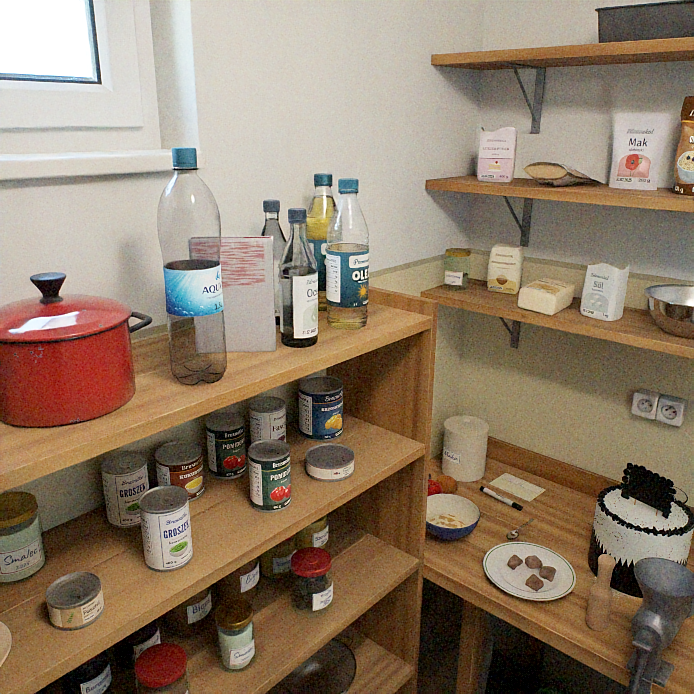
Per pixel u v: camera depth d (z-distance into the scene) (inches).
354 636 68.15
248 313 43.40
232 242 41.69
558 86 65.59
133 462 44.60
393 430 58.49
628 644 52.75
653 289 60.22
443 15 63.82
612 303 60.47
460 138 70.73
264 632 51.57
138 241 44.68
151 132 48.72
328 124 55.57
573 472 74.18
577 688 81.79
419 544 59.76
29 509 38.79
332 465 50.40
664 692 48.66
